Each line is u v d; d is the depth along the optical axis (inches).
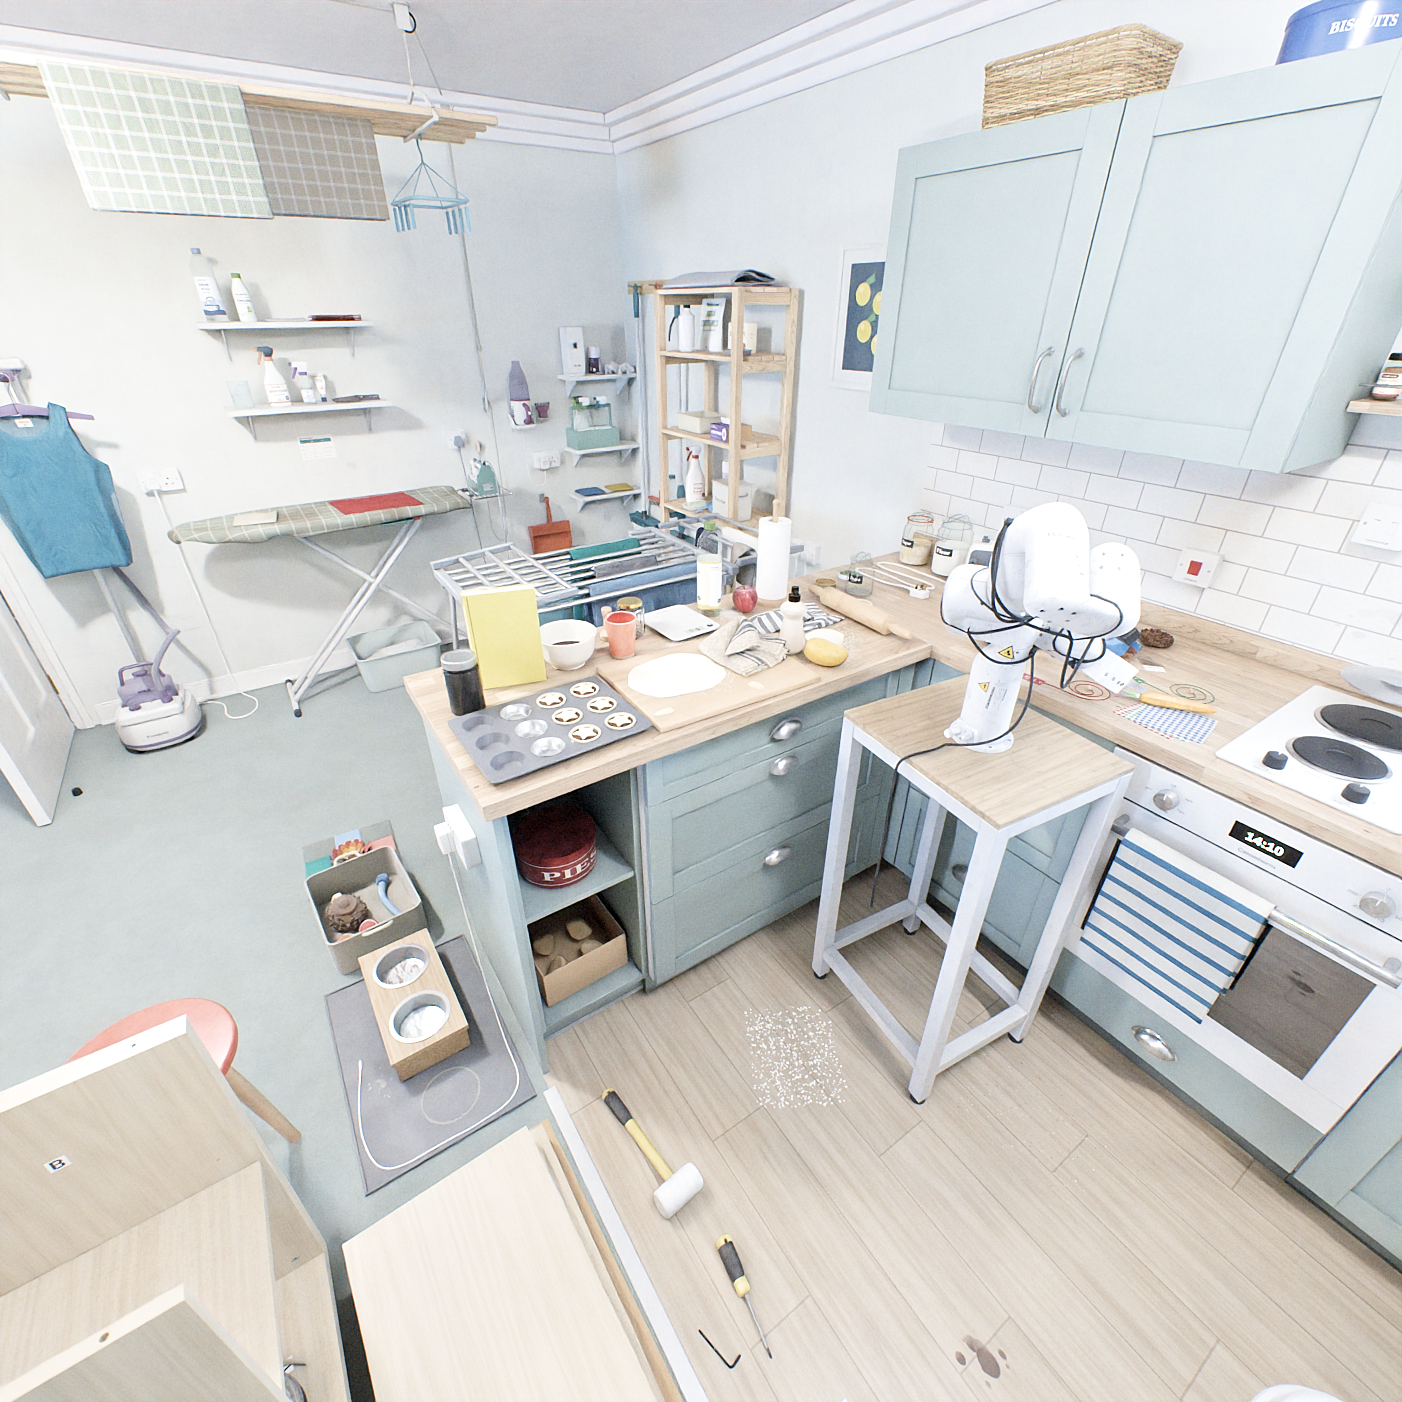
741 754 64.08
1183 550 69.23
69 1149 36.22
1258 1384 48.14
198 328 109.99
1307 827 47.50
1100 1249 55.05
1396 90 42.18
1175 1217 56.97
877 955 80.04
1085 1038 70.89
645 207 129.77
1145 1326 50.90
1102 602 38.75
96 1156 37.26
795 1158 61.01
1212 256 52.06
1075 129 56.91
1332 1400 39.52
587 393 149.43
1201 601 70.38
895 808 83.90
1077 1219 56.87
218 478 119.68
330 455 127.55
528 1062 68.85
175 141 69.60
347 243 115.86
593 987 71.07
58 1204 37.21
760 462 122.73
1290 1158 55.75
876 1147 61.78
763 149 101.80
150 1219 40.75
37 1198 36.39
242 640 132.49
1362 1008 47.75
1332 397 51.68
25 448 98.14
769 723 64.50
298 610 135.74
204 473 118.30
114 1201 39.06
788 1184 59.21
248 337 113.89
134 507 115.02
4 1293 37.67
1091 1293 52.61
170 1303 26.99
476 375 135.61
